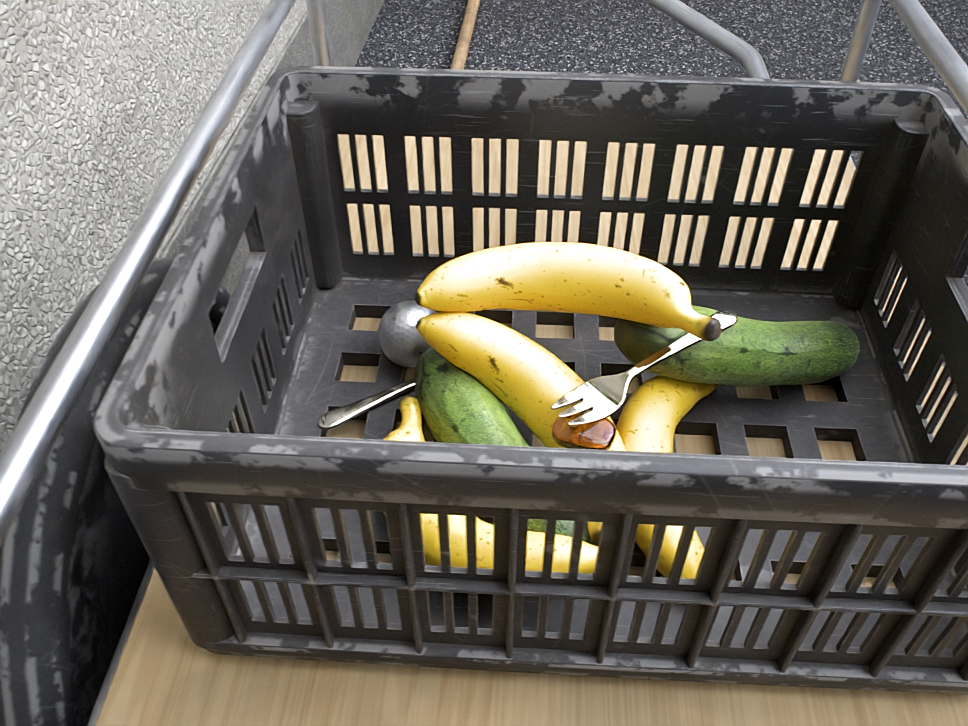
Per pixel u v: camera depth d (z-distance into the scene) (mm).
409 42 1659
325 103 528
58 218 678
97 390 471
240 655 431
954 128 470
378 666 427
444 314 481
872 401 537
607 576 360
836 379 559
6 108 603
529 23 1721
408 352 534
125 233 787
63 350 375
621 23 1721
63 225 685
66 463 446
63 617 442
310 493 320
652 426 473
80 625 489
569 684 420
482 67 1583
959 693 402
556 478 305
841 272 589
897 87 501
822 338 516
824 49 1639
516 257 478
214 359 415
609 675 408
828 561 343
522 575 364
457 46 1574
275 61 1164
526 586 365
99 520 506
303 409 534
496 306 486
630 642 399
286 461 308
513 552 341
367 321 609
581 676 423
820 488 300
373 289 616
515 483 308
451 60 1603
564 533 425
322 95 524
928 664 398
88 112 710
